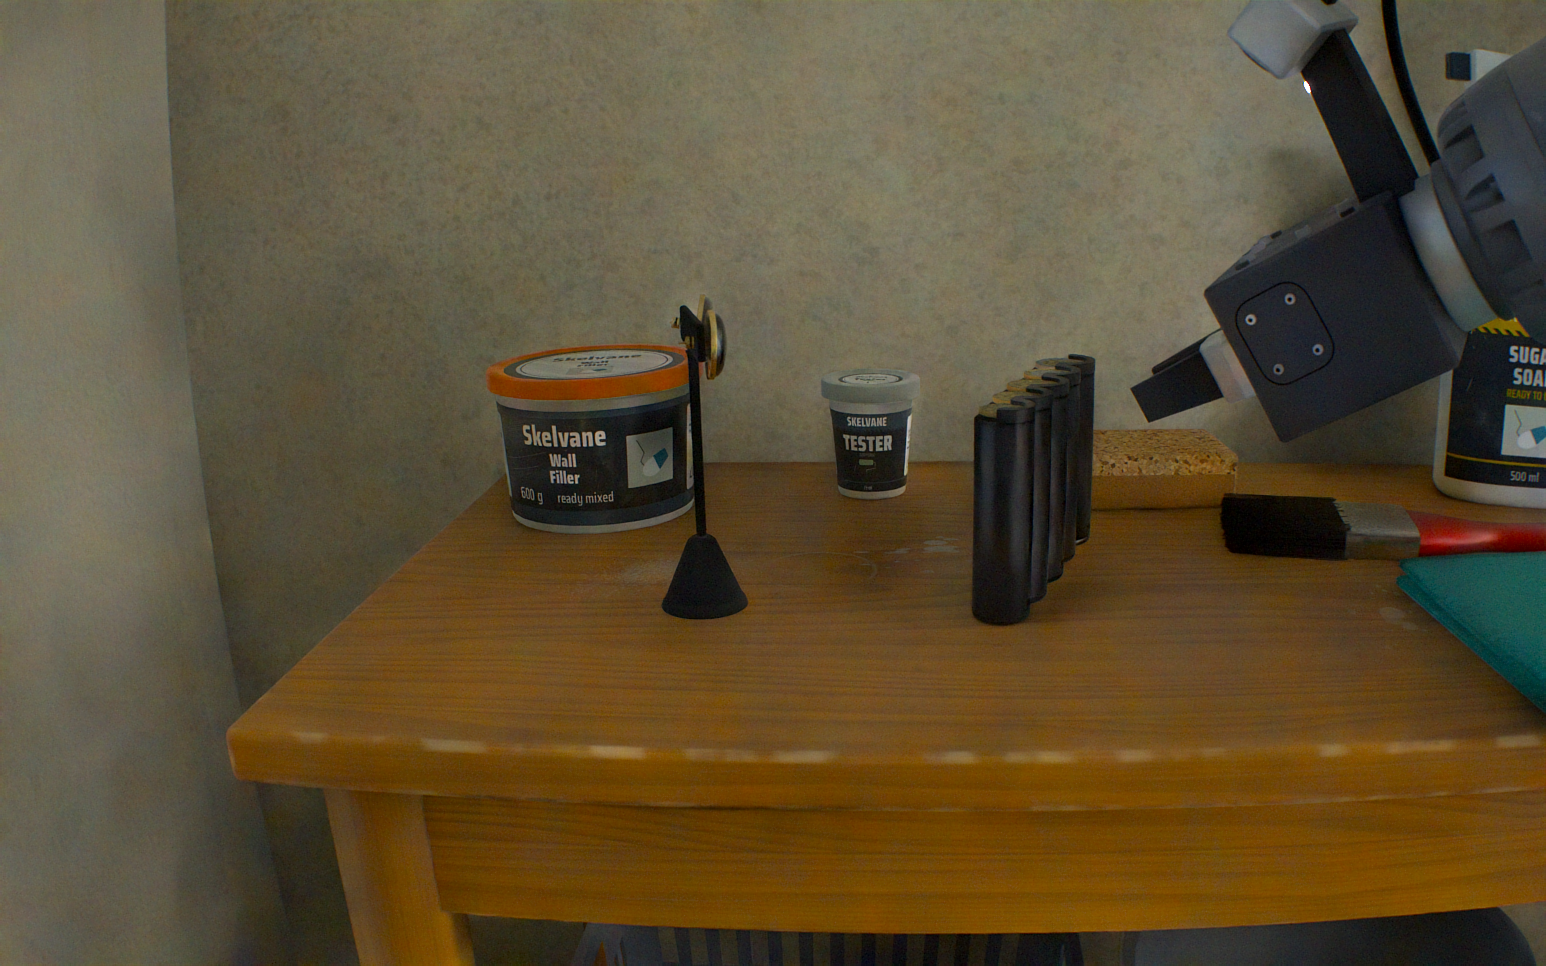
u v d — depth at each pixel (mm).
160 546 790
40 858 641
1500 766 393
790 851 465
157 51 748
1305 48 385
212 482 845
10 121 603
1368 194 422
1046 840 454
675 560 608
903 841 459
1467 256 392
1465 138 382
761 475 750
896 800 418
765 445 799
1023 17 707
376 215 780
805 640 509
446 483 827
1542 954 852
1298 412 441
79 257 685
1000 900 463
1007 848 456
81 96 669
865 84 728
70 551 687
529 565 608
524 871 480
